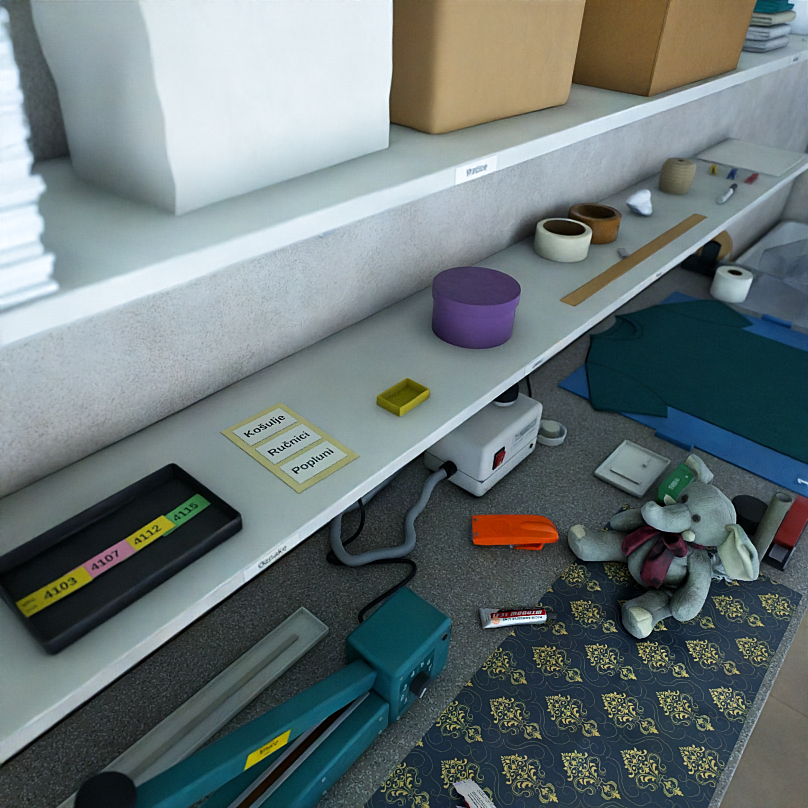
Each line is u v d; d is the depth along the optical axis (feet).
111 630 1.901
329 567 3.664
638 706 3.081
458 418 2.817
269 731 2.327
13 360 2.141
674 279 6.898
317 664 3.187
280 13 1.675
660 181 5.300
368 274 3.329
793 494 4.306
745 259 9.023
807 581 3.727
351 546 3.793
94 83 1.633
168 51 1.478
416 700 3.062
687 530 3.331
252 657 3.192
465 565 3.716
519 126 2.525
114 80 1.579
